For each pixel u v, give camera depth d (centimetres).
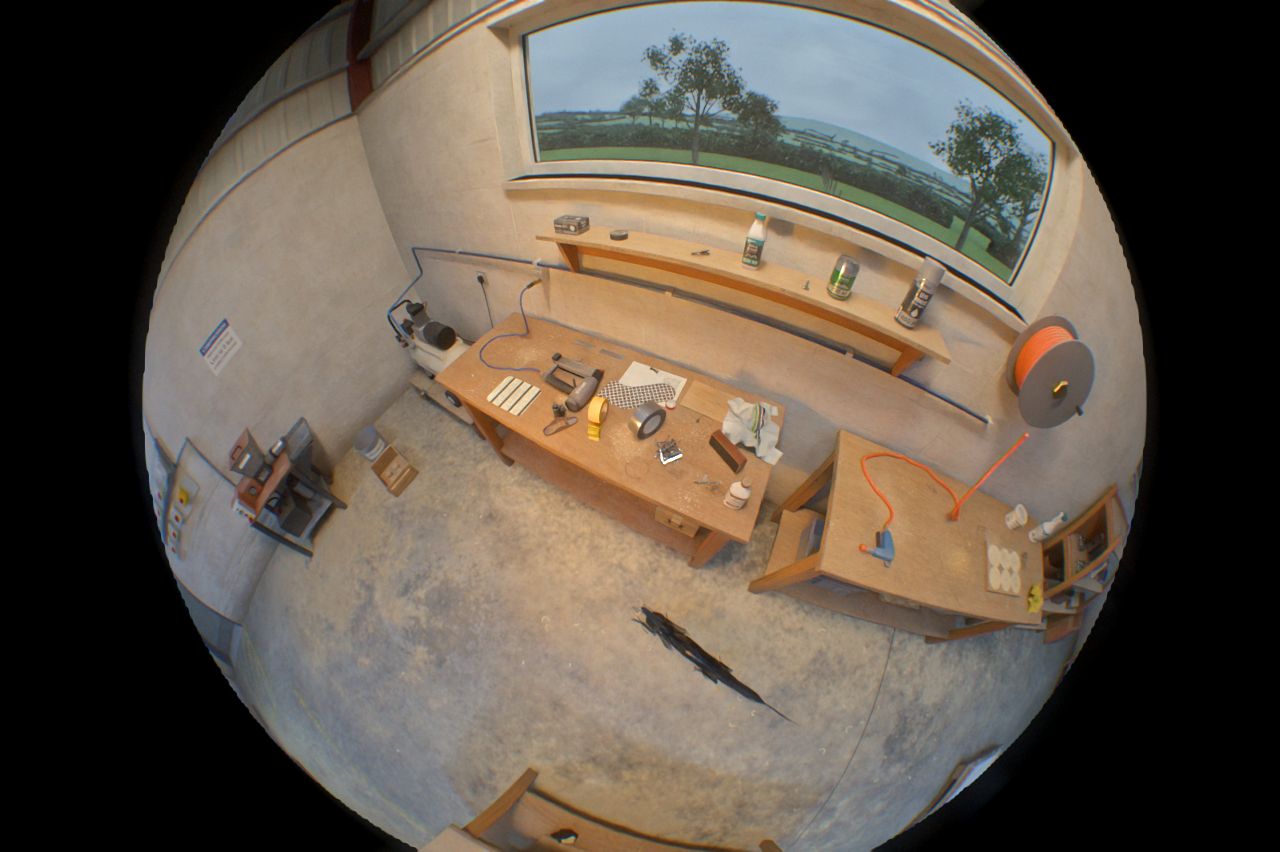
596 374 119.7
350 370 177.7
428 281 189.6
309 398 147.7
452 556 150.4
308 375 143.0
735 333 107.6
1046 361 34.9
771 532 165.3
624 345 141.2
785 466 146.2
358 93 79.8
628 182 81.2
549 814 48.3
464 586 139.7
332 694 67.8
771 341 102.2
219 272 49.7
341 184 111.6
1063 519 43.2
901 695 85.9
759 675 112.6
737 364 117.3
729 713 100.4
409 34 53.5
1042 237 29.8
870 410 98.4
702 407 114.2
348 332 166.6
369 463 186.3
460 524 164.2
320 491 135.9
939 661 91.8
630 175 90.7
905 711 77.3
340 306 153.0
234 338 76.6
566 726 95.5
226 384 76.0
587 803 63.8
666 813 60.2
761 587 127.1
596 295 126.7
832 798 49.0
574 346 138.0
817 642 120.4
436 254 160.2
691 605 140.0
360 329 175.8
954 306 58.2
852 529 81.7
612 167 91.7
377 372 202.8
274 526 120.8
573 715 99.9
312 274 122.5
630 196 87.3
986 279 52.7
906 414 90.2
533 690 106.9
